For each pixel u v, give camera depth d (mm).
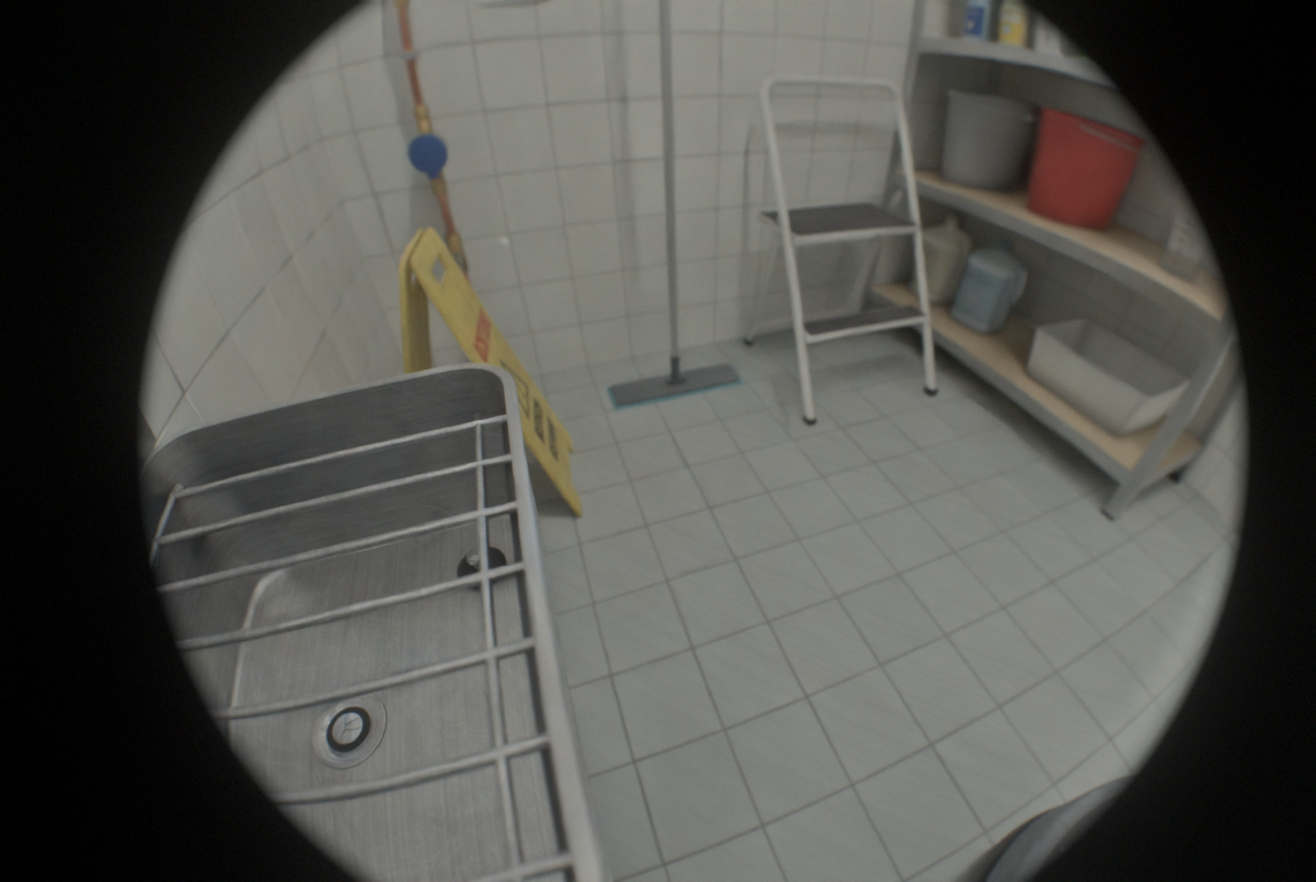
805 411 1355
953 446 1287
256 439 410
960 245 1520
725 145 1309
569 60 1055
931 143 1501
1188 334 1076
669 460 1251
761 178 1404
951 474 1206
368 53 894
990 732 737
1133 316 1220
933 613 913
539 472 1219
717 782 700
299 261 788
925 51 1277
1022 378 1296
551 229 1298
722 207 1423
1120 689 766
